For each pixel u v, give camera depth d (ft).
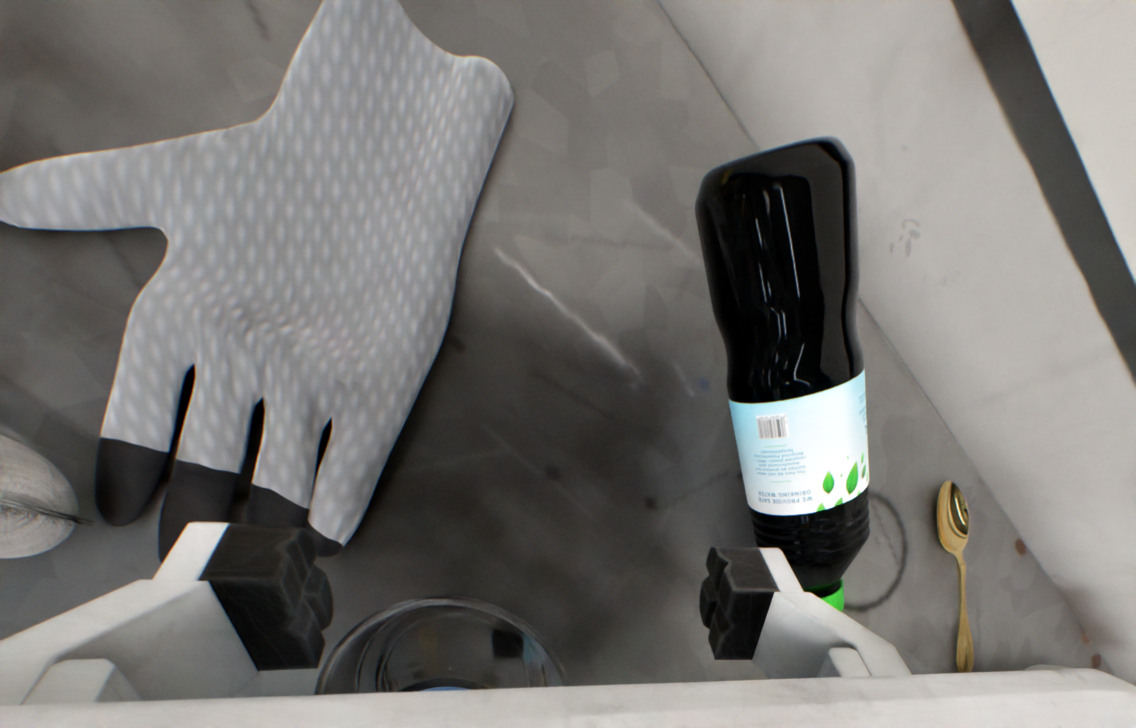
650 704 0.224
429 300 0.779
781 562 0.370
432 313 0.784
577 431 0.937
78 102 0.659
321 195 0.745
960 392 1.166
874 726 0.241
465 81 0.770
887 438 1.192
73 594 0.718
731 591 0.342
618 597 1.006
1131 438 1.030
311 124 0.717
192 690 0.267
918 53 0.763
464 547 0.893
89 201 0.649
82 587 0.721
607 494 0.972
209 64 0.699
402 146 0.774
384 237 0.775
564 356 0.912
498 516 0.907
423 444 0.850
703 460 1.034
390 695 0.204
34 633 0.217
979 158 0.819
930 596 1.305
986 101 0.762
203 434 0.710
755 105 0.942
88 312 0.687
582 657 0.995
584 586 0.978
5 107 0.637
